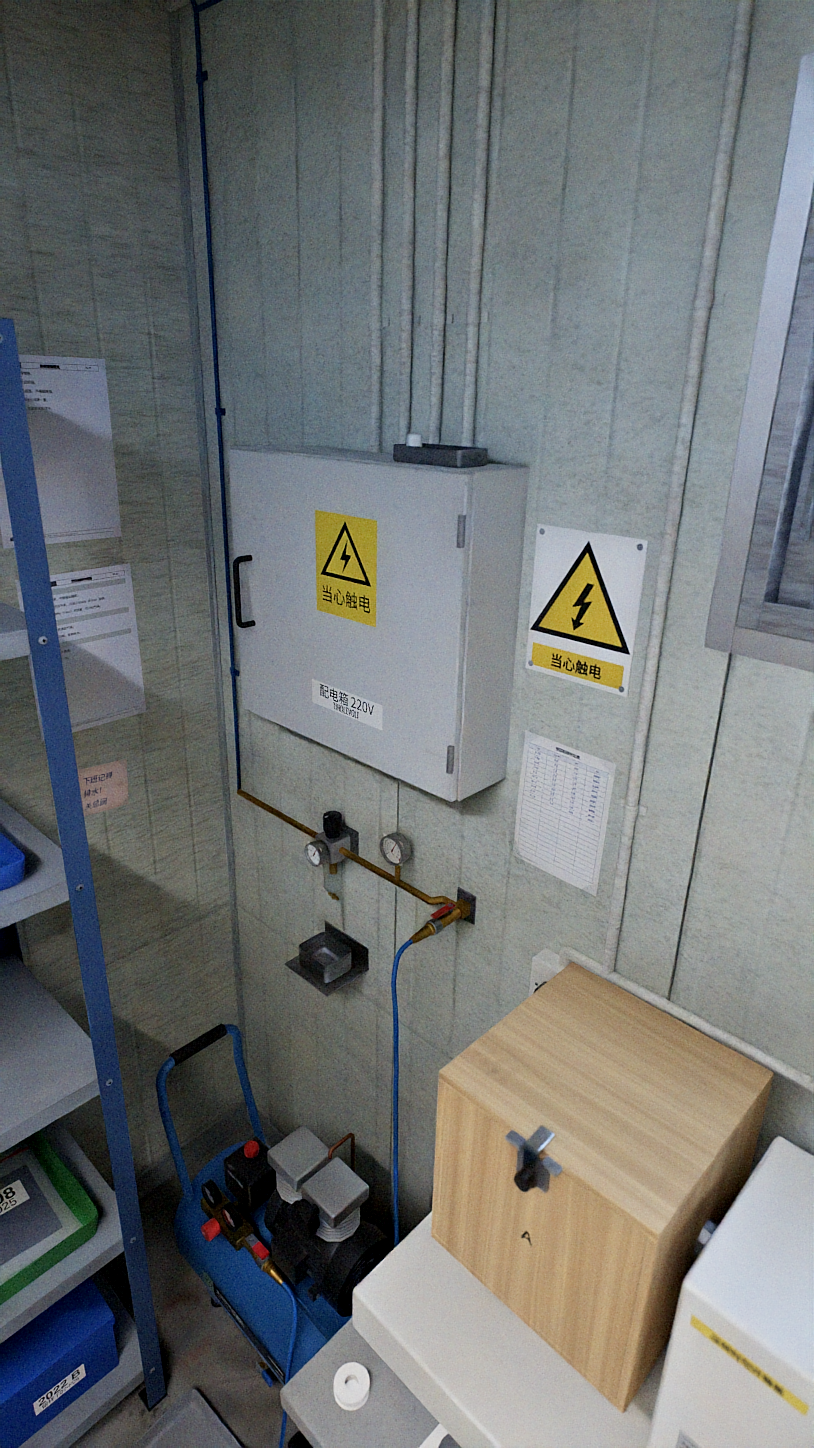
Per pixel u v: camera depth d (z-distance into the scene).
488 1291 0.980
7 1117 1.191
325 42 1.114
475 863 1.321
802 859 0.937
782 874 0.959
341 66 1.106
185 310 1.455
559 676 1.108
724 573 0.913
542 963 1.226
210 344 1.460
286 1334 1.434
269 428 1.405
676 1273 0.793
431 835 1.380
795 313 0.799
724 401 0.869
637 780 1.049
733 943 1.028
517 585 1.111
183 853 1.790
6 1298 1.289
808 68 0.741
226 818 1.849
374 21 1.032
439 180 1.025
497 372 1.056
